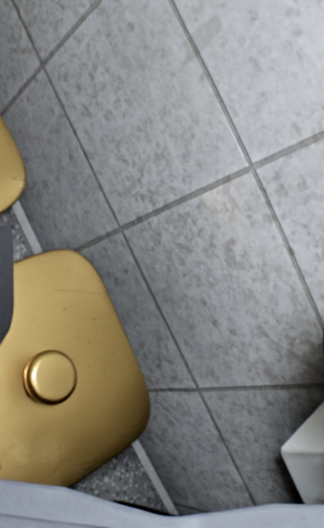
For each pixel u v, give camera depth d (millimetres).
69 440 220
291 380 243
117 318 247
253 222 223
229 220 232
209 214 239
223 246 241
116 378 239
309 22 169
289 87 185
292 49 178
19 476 203
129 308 315
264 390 259
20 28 283
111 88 251
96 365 235
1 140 229
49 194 329
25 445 208
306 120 186
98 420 229
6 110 327
